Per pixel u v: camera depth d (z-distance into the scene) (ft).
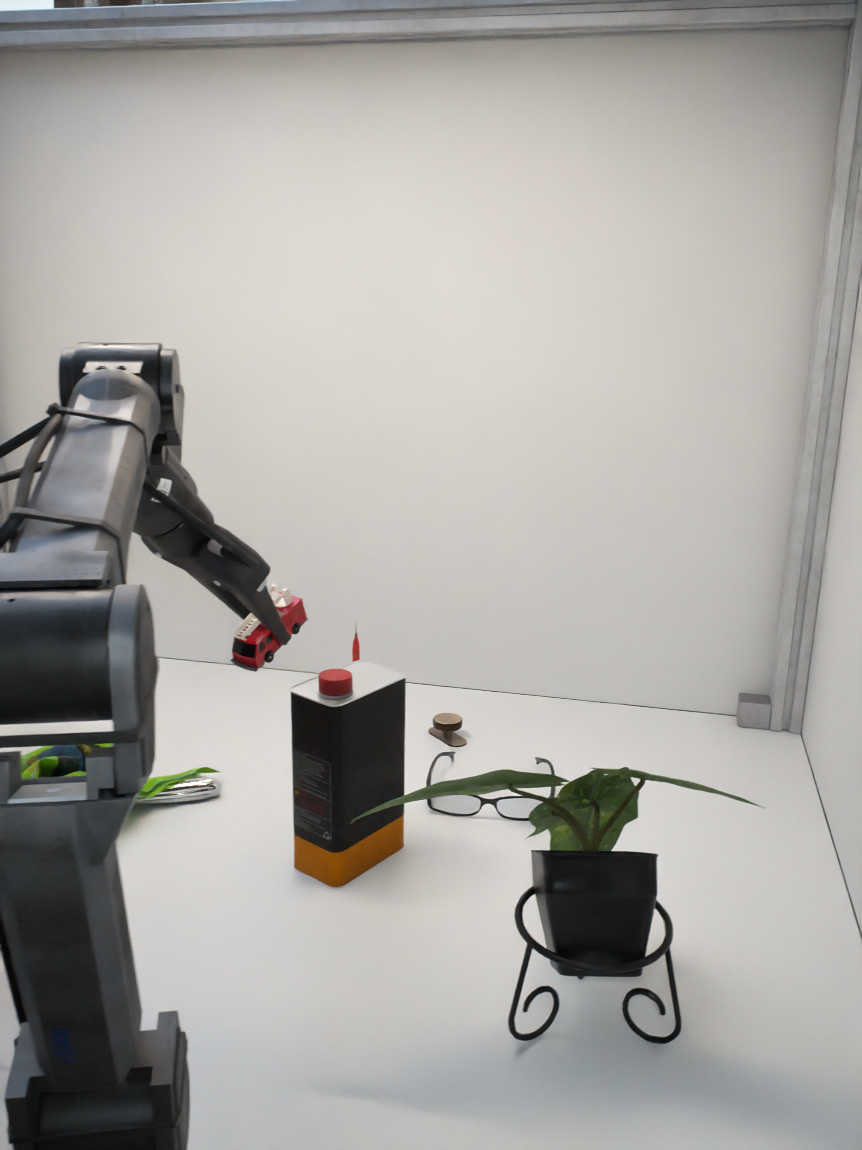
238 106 4.342
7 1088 1.684
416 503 4.646
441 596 4.741
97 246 4.645
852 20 3.739
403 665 4.878
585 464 4.432
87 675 1.395
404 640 4.842
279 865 3.363
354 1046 2.580
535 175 4.160
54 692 1.397
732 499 4.337
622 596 4.554
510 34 4.004
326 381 4.583
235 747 4.194
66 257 4.692
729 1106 2.415
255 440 4.733
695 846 3.522
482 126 4.153
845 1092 2.464
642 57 3.961
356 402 4.579
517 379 4.397
